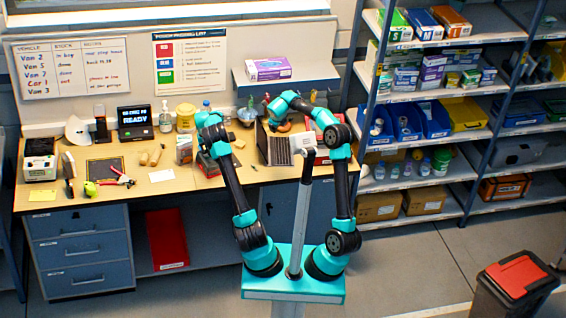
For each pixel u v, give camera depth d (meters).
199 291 3.839
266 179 3.362
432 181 4.023
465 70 3.578
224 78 3.591
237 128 3.676
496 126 3.837
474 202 4.405
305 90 3.533
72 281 3.510
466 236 4.346
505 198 4.419
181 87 3.558
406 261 4.137
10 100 3.386
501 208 4.385
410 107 3.861
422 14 3.392
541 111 3.944
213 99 3.670
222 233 3.993
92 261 3.477
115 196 3.187
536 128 3.956
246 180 3.345
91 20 3.203
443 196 4.188
